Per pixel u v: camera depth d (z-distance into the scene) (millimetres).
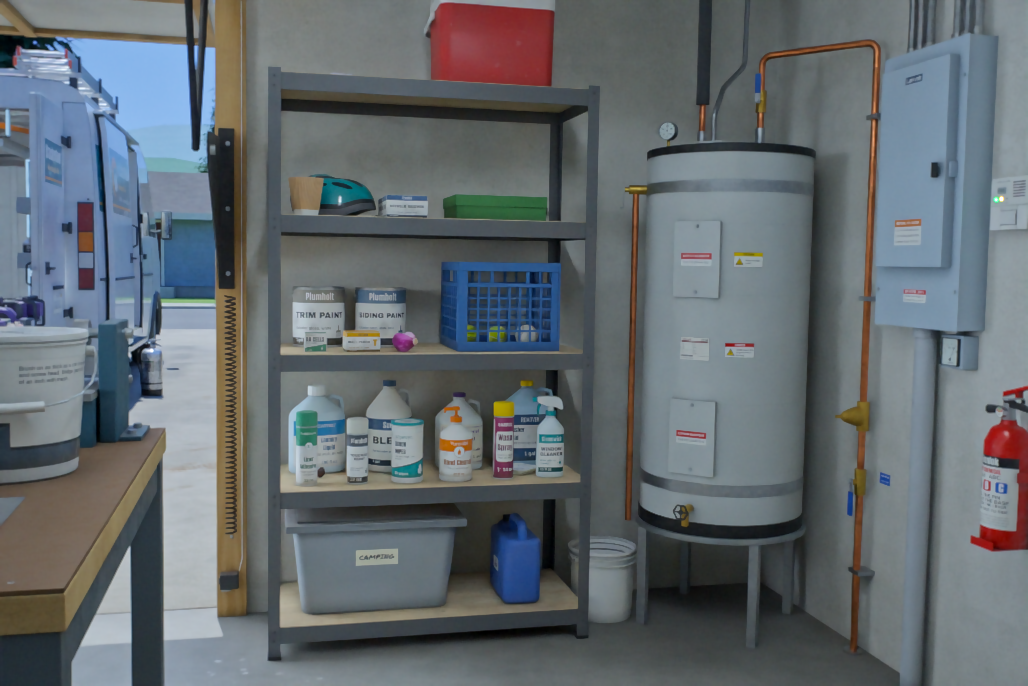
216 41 3272
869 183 3081
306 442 3085
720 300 3143
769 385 3168
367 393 3492
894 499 3050
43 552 1008
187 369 11098
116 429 1616
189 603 3537
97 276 7774
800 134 3592
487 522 3622
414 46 3446
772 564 3791
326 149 3404
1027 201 2465
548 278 3606
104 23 3814
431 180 3491
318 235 3411
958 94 2637
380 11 3413
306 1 3356
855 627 3169
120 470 1405
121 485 1312
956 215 2645
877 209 3136
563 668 3018
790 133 3661
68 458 1366
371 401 3497
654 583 3785
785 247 3157
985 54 2610
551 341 3237
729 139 3730
